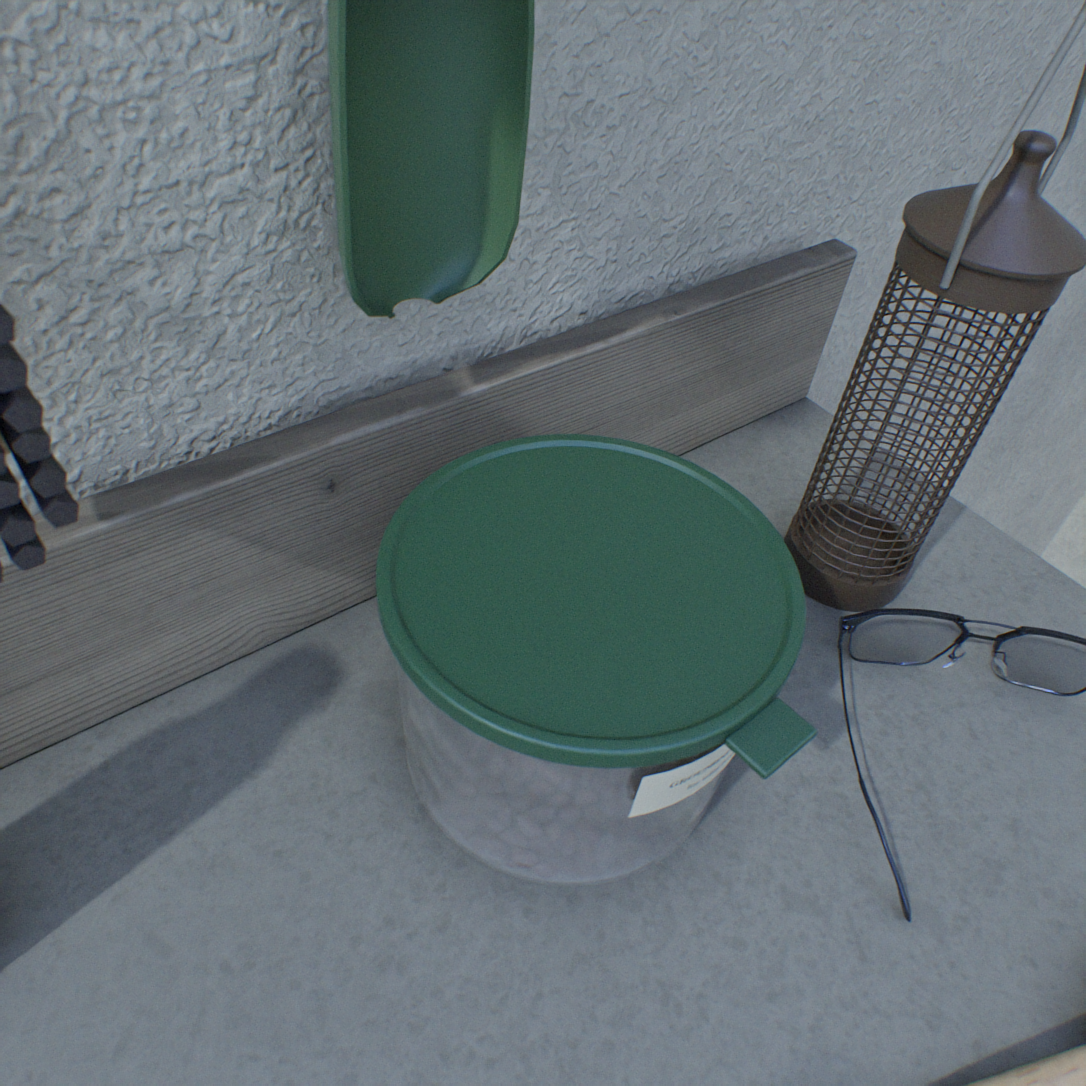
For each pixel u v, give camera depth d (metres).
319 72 0.328
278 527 0.398
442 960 0.347
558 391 0.458
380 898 0.362
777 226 0.554
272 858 0.370
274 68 0.317
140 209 0.319
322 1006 0.332
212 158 0.324
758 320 0.531
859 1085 0.328
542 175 0.419
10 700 0.367
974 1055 0.338
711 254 0.531
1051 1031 0.346
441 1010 0.335
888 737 0.435
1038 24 0.591
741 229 0.534
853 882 0.382
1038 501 1.405
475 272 0.370
